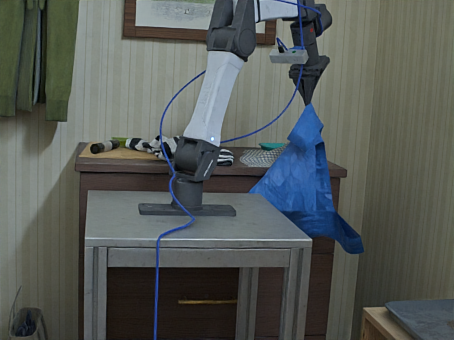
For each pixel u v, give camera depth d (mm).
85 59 2029
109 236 1224
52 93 1876
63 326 2153
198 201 1430
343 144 2223
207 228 1324
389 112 2086
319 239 1843
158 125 2103
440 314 1432
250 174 1765
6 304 2108
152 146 1852
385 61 2121
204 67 2099
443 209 1741
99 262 1216
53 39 1852
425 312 1441
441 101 1764
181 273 1788
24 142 2036
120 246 1219
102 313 1233
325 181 1746
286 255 1281
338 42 2163
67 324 2155
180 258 1245
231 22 1495
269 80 2143
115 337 1784
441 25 1766
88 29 2016
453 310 1459
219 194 1663
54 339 2155
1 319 2112
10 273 2094
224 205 1493
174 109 2104
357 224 2280
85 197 1709
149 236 1241
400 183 1999
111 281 1757
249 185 1782
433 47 1810
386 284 2073
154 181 1734
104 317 1235
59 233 2102
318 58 1695
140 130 2095
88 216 1363
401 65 2006
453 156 1697
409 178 1941
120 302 1771
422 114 1869
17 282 2103
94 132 2071
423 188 1854
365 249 2246
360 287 2277
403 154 1984
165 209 1422
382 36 2146
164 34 2038
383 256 2102
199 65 2095
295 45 1675
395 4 2051
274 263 1280
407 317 1408
